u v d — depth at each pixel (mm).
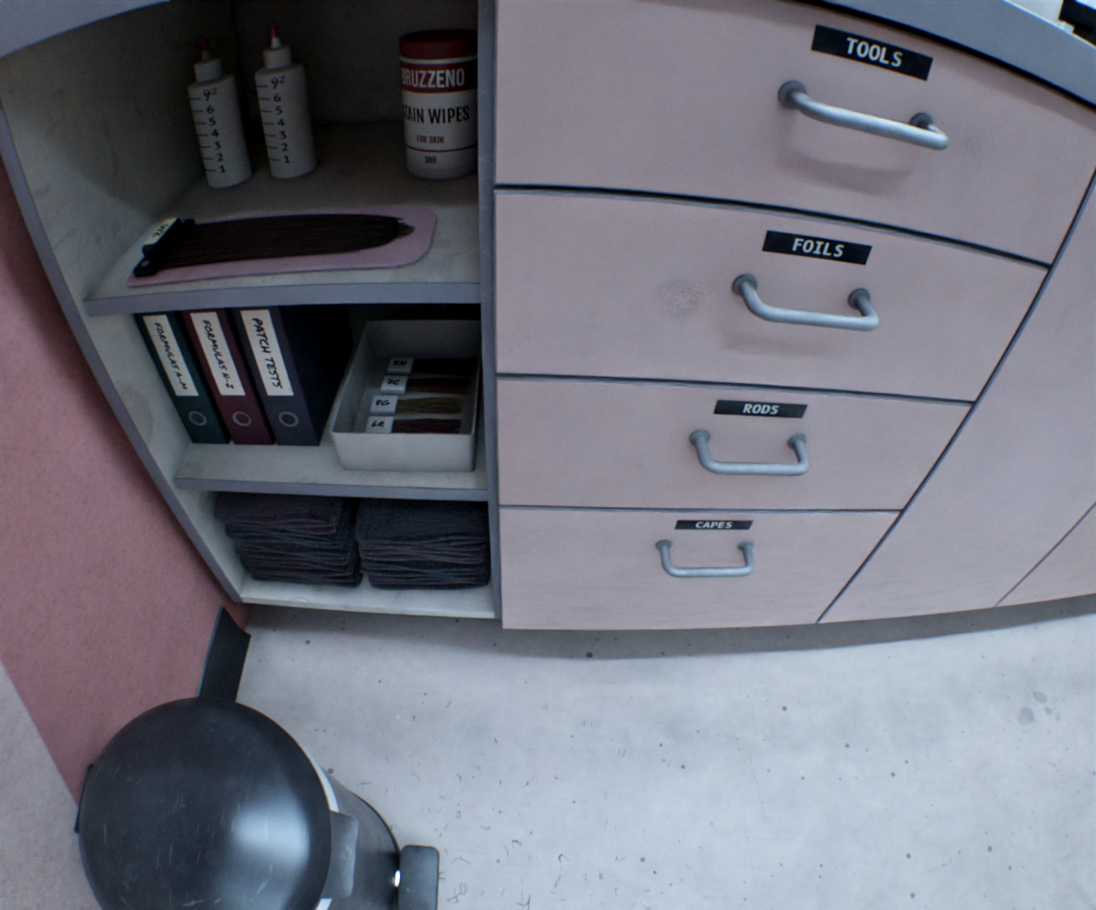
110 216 465
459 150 575
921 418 519
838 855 692
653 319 445
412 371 755
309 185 589
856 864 680
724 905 654
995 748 780
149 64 465
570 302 434
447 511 762
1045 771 739
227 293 452
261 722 463
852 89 306
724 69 305
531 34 293
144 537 620
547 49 300
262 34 632
